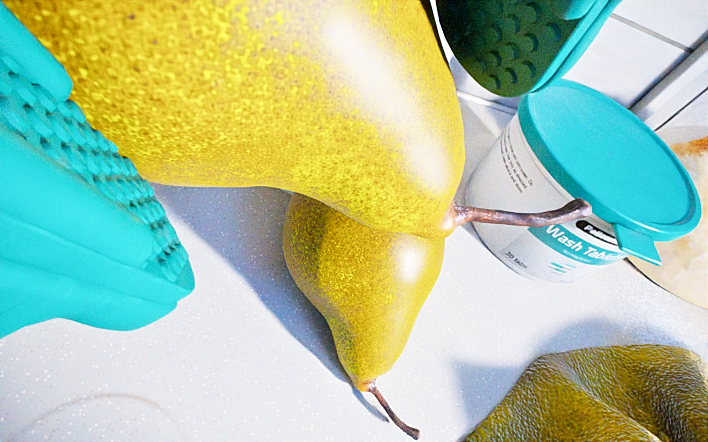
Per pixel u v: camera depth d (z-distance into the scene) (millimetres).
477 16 72
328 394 200
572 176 228
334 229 178
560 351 266
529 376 244
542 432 226
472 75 83
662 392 247
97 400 167
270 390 192
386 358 192
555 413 233
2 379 160
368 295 180
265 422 184
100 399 168
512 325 264
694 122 436
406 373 220
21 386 161
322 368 206
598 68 385
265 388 192
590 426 222
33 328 173
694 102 416
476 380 233
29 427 155
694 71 374
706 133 330
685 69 375
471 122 383
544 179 244
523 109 258
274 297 218
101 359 175
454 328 247
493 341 252
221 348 195
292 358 204
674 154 292
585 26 59
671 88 388
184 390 180
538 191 250
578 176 229
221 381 187
